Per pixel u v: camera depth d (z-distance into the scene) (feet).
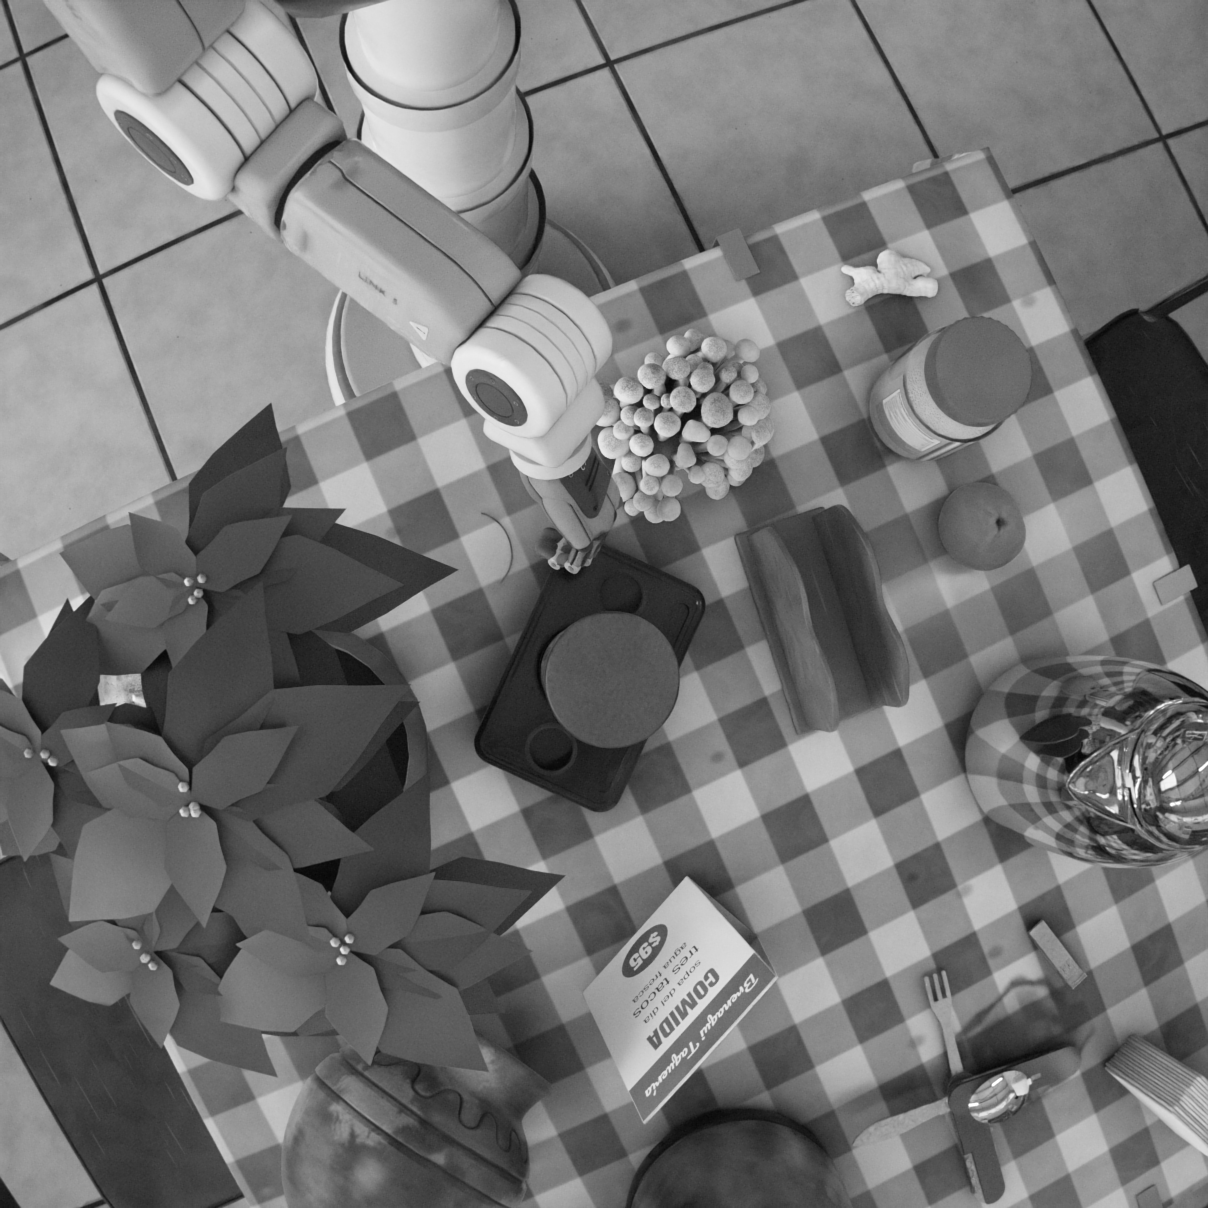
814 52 4.982
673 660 1.443
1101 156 5.088
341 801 1.655
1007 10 5.080
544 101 4.866
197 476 1.686
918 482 2.404
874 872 2.365
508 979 2.293
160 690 1.476
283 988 1.454
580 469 1.899
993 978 2.380
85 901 1.345
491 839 2.302
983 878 2.385
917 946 2.368
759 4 4.970
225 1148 2.229
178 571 1.472
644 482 2.220
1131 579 2.439
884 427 2.308
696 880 2.333
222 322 4.713
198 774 1.285
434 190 2.542
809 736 2.364
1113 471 2.445
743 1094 2.325
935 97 5.024
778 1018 2.336
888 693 2.219
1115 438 2.448
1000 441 2.423
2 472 4.608
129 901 1.315
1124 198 5.090
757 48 4.959
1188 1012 2.418
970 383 2.013
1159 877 2.421
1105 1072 2.395
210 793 1.287
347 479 2.303
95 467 4.645
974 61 5.051
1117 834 1.835
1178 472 3.472
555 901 2.308
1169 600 2.440
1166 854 1.818
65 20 1.311
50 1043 3.118
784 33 4.974
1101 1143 2.389
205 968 1.481
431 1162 1.813
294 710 1.338
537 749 2.247
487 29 1.998
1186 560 3.463
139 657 1.491
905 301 2.417
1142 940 2.413
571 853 2.314
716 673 2.352
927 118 5.016
